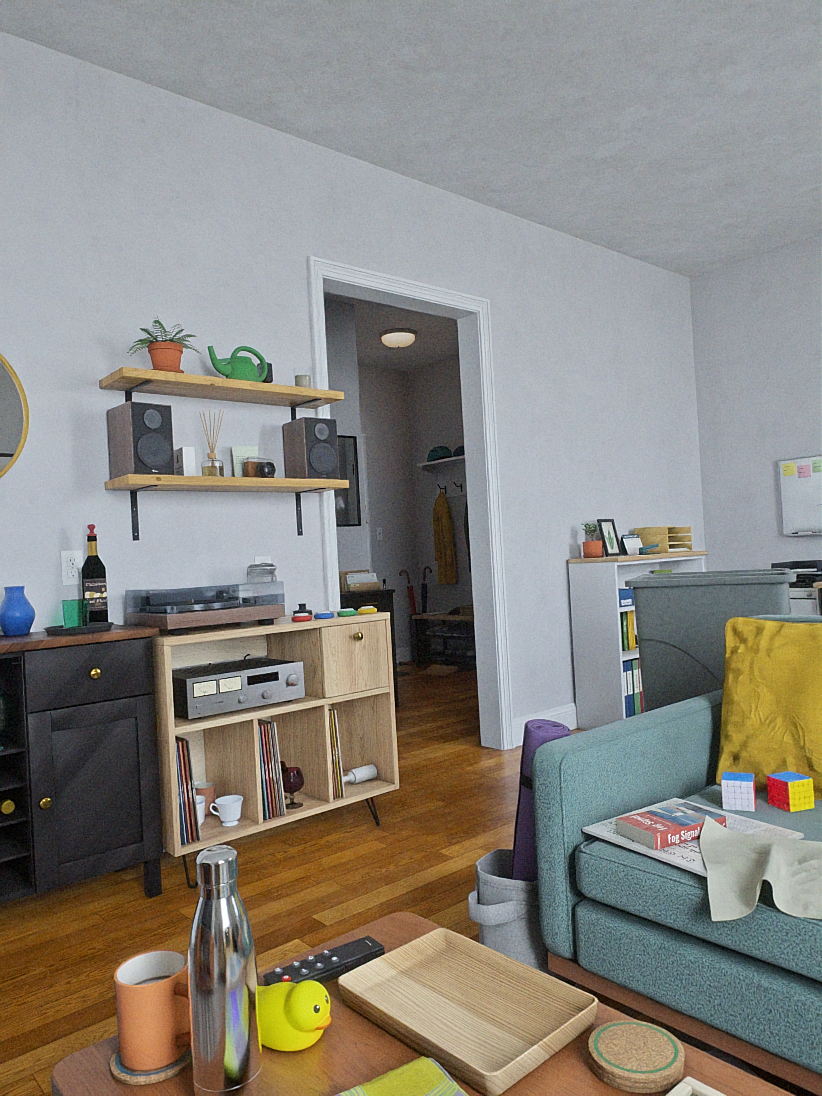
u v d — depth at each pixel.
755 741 1.738
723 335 5.135
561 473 4.320
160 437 2.625
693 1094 0.779
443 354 6.975
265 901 2.315
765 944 1.222
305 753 2.844
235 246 3.063
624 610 4.122
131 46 2.649
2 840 2.283
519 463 4.097
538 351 4.236
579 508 4.412
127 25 2.546
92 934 2.165
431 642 7.423
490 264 4.016
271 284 3.162
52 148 2.629
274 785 2.611
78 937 2.152
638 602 2.557
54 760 2.203
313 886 2.403
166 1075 0.860
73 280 2.656
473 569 4.025
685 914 1.326
